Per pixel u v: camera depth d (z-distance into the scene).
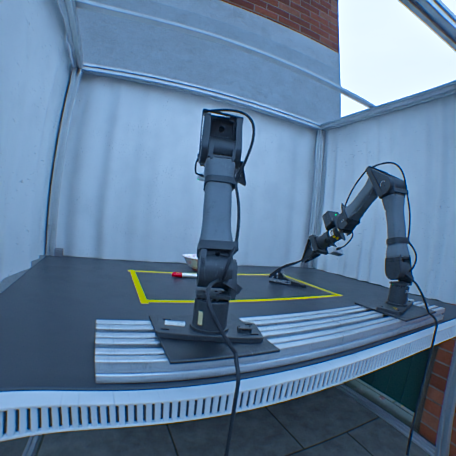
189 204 1.486
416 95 1.081
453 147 0.973
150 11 1.538
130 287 0.875
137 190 1.374
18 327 0.438
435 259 1.014
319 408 1.418
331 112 2.140
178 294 0.870
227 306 0.468
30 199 0.861
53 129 1.118
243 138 1.592
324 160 1.787
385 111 1.280
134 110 1.340
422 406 1.183
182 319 0.506
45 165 1.053
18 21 0.526
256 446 1.097
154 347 0.424
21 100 0.662
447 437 0.830
